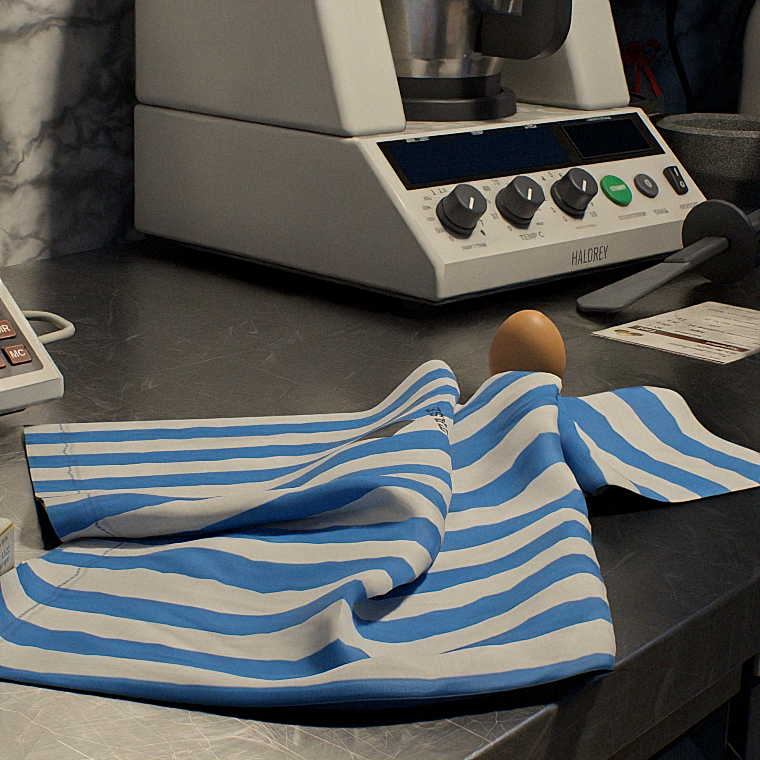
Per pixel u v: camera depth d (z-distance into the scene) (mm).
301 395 1093
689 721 827
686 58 2267
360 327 1260
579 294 1378
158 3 1427
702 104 2323
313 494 829
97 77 1474
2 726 666
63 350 1178
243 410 1060
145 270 1417
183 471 942
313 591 768
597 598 753
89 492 902
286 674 709
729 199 1630
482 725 677
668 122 1647
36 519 875
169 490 912
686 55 2266
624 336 1252
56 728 665
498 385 980
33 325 1239
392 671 684
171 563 797
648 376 1157
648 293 1329
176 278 1392
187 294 1342
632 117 1511
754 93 1964
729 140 1601
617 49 1530
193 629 749
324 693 675
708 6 2289
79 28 1450
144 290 1350
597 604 746
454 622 758
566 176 1378
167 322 1258
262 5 1347
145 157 1468
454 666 693
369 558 779
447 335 1245
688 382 1146
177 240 1460
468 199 1291
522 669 698
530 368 1062
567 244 1365
